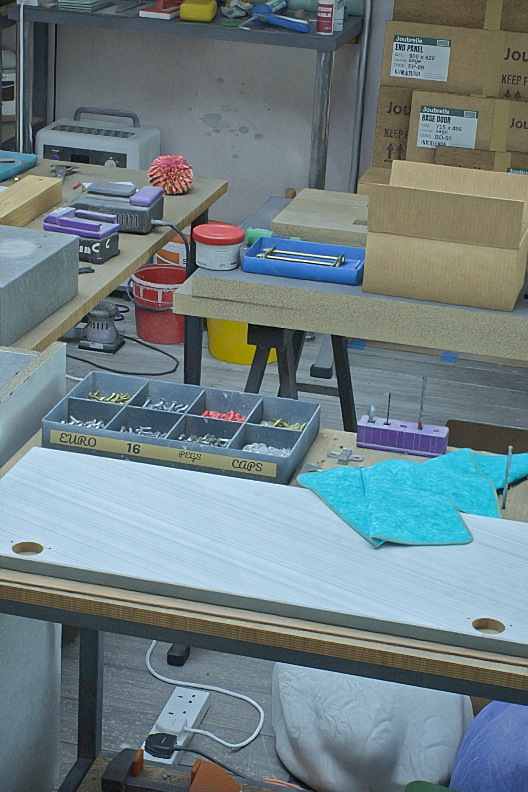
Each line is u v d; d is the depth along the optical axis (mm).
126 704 3129
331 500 2042
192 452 2140
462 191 3001
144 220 3071
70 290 2702
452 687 1775
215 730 3063
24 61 4999
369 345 5065
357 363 4925
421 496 2056
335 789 2831
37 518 1954
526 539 1977
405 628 1775
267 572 1861
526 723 2599
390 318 2900
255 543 1926
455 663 1744
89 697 2513
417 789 2362
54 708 2564
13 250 2604
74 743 2999
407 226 2855
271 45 5233
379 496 2023
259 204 5419
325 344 4761
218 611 1809
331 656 1798
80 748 2548
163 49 5321
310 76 5236
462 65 4989
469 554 1931
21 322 2525
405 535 1951
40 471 2078
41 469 2084
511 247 2822
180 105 5370
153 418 2248
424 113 4983
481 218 2813
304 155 5327
